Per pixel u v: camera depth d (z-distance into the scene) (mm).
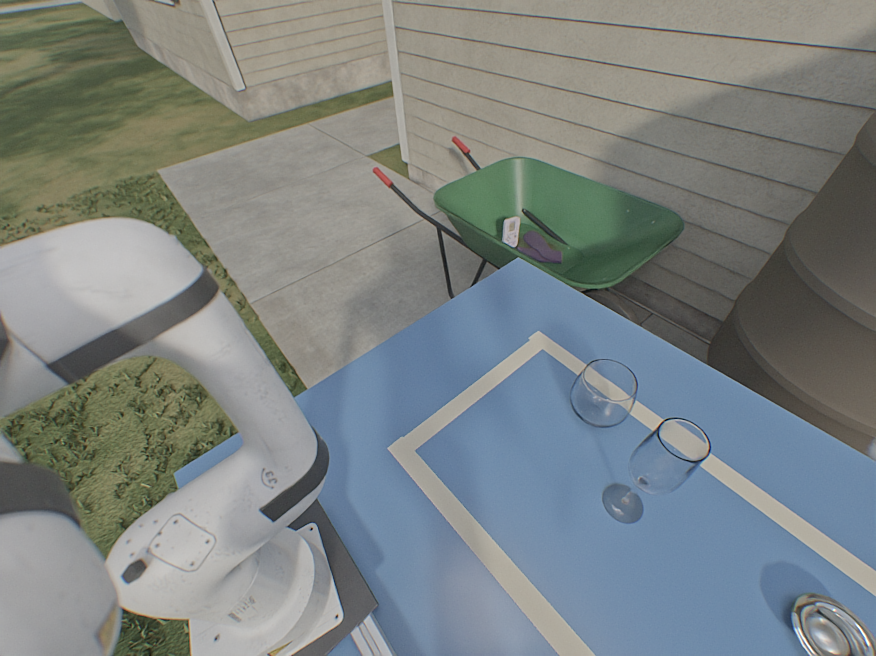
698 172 1366
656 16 1233
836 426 811
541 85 1675
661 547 522
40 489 143
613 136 1541
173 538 273
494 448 635
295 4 3798
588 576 505
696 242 1493
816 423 839
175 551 271
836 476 570
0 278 183
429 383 733
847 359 737
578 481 589
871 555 501
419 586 509
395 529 559
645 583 496
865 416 760
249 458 304
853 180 693
